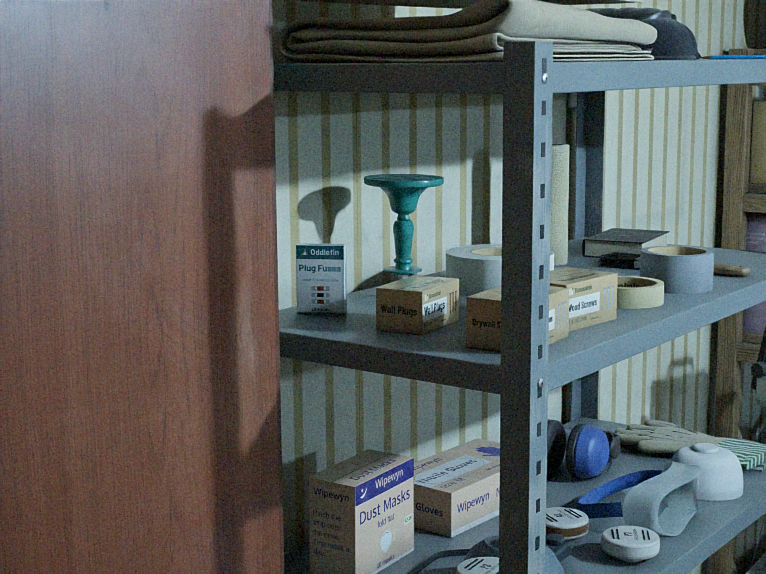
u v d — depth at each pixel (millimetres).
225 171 1298
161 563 1280
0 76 1072
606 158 2308
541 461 1304
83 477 1188
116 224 1190
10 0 1073
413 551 1657
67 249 1147
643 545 1593
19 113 1091
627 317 1529
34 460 1140
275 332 1384
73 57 1131
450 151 1905
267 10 1325
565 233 1910
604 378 2388
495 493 1773
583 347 1373
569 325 1448
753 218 2719
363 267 1762
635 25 1510
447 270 1708
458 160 1925
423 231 1869
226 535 1353
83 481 1188
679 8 2492
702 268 1679
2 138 1080
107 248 1184
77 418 1175
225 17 1277
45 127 1114
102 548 1215
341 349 1414
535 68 1218
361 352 1398
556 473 1964
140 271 1219
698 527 1734
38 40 1099
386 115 1770
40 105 1108
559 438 1959
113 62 1168
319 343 1432
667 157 2515
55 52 1115
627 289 1578
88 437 1188
